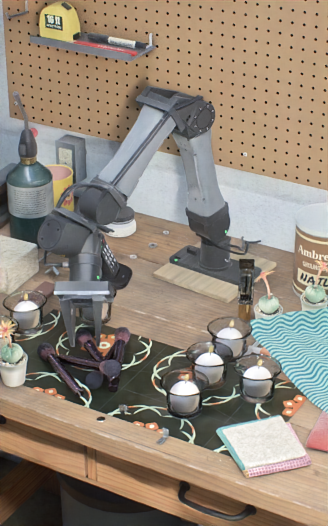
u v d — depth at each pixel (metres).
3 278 2.475
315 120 2.461
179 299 2.474
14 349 2.179
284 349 2.278
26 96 2.815
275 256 2.629
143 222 2.769
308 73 2.423
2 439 2.329
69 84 2.737
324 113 2.444
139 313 2.428
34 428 2.268
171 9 2.518
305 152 2.506
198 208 2.447
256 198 2.641
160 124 2.259
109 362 2.155
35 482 3.170
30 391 2.196
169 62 2.577
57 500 3.305
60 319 2.407
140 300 2.471
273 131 2.522
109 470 2.214
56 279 2.546
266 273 2.327
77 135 2.816
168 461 2.031
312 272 2.428
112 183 2.230
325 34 2.367
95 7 2.611
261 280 2.539
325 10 2.344
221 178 2.665
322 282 2.430
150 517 2.789
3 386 2.210
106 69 2.667
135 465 2.173
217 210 2.454
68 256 2.234
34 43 2.736
